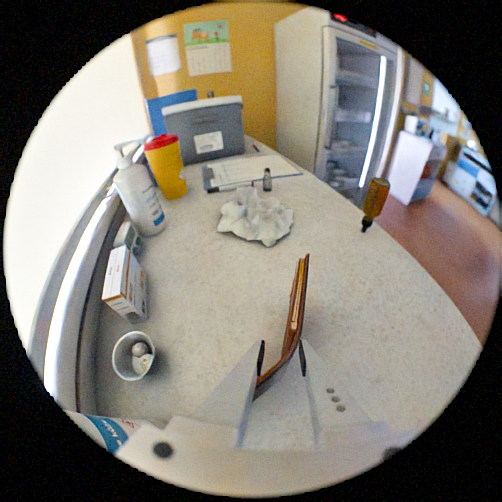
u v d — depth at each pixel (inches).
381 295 9.88
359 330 8.60
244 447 5.22
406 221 67.58
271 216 15.75
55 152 6.93
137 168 11.78
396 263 11.47
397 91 52.09
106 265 12.33
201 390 7.09
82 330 7.60
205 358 8.21
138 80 29.83
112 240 14.20
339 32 18.86
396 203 77.85
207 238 14.48
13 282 3.57
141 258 13.33
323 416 2.13
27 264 4.65
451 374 5.45
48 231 6.47
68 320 5.95
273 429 5.77
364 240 13.32
